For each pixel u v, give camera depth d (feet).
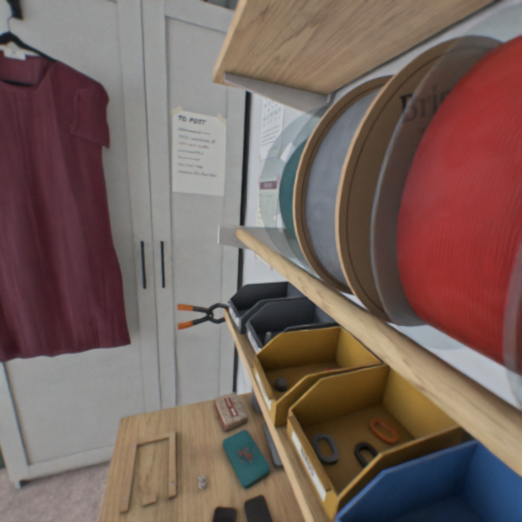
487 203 0.308
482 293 0.336
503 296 0.312
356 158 0.499
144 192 3.303
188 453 2.003
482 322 0.358
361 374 1.120
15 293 2.958
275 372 1.395
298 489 0.875
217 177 3.559
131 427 2.178
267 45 1.184
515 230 0.285
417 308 0.489
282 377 1.285
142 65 2.936
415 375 0.462
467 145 0.336
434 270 0.392
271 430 1.114
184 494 1.737
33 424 3.691
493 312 0.334
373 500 0.723
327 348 1.485
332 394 1.090
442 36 1.033
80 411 3.865
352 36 1.069
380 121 0.494
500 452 0.344
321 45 1.151
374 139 0.500
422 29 0.992
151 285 3.661
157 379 4.104
